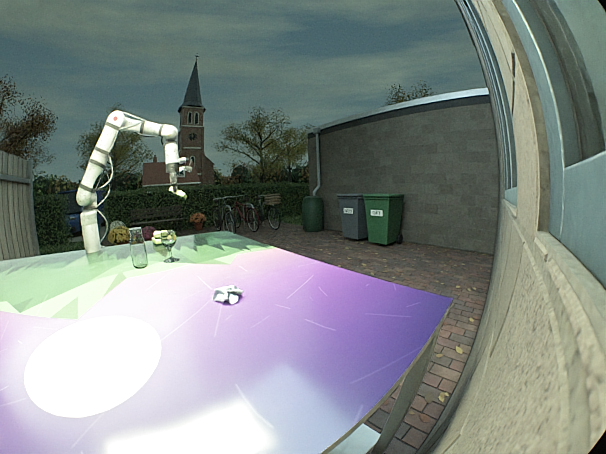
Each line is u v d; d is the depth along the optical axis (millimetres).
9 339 127
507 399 58
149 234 4007
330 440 136
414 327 307
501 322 204
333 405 182
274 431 150
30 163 1308
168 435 124
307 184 10236
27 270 438
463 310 1524
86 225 763
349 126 5037
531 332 71
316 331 333
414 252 3471
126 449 88
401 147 4050
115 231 3529
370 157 4708
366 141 4723
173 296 450
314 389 209
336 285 514
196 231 6484
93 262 645
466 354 999
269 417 168
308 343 302
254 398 195
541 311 65
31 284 350
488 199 2775
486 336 362
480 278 2060
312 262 701
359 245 4221
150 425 129
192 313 384
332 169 5697
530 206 147
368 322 345
